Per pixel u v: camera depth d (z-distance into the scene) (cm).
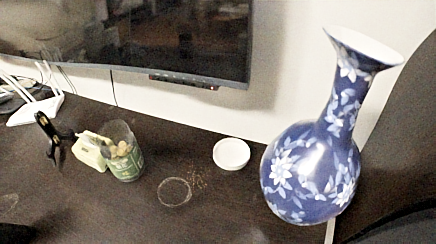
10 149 47.0
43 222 31.4
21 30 51.7
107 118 59.0
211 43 34.6
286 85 45.8
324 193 22.7
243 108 54.5
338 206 23.3
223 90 53.0
